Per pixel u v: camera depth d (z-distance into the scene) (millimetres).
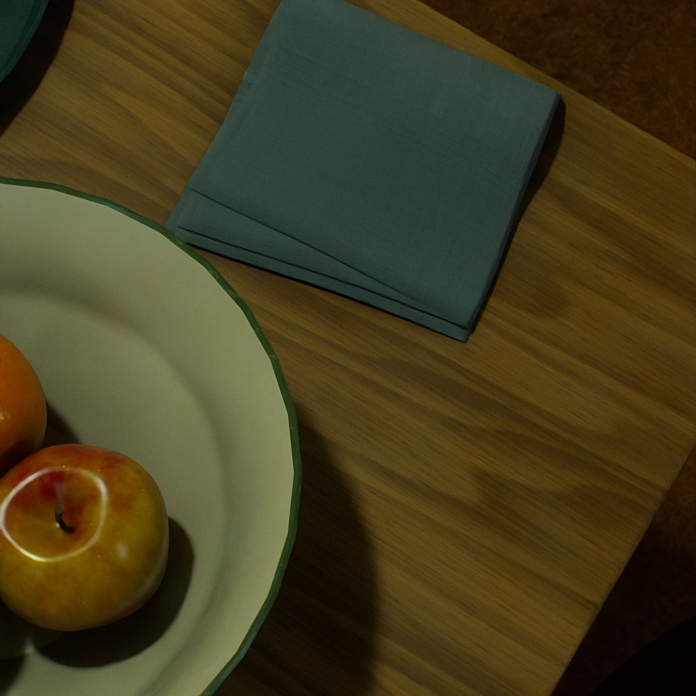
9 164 709
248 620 543
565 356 691
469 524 652
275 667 618
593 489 664
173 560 609
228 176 708
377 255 697
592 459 670
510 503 658
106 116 725
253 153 715
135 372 636
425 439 667
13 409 581
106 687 579
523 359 689
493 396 679
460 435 670
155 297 620
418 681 620
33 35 741
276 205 704
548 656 630
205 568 599
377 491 655
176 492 621
